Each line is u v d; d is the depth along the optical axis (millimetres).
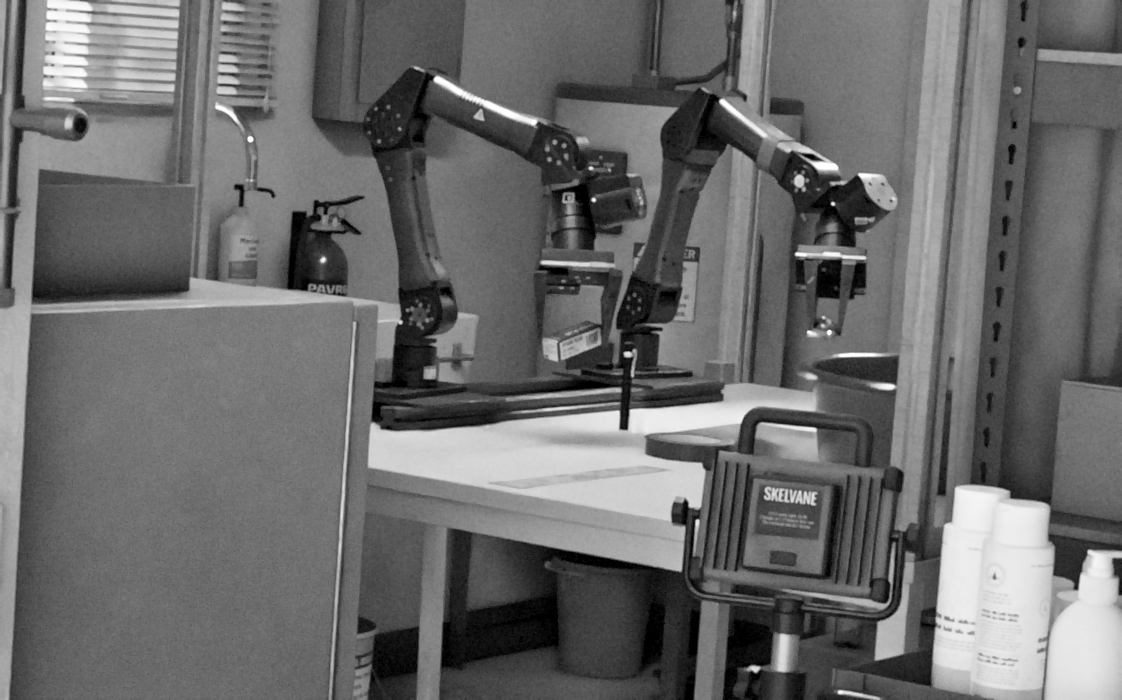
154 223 2760
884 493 2808
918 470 3330
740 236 5036
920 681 2837
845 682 2707
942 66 3304
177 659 2697
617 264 6509
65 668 2585
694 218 6477
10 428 2431
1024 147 3284
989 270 3314
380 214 6419
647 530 3540
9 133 2349
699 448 4030
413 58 6285
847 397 3909
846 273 4326
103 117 5727
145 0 5737
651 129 6463
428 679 5800
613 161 6484
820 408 3977
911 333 3328
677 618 6411
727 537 2830
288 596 2810
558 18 6846
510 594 6953
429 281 4219
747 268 5042
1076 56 3249
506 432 4205
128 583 2635
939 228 3303
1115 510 3338
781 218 6607
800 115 6651
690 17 7068
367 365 2867
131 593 2639
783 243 6628
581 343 4130
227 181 6024
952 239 3324
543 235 6895
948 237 3325
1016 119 3291
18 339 2427
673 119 4600
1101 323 3598
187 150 3933
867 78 6800
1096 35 3487
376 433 4094
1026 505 2652
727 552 2835
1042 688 2671
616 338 6520
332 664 2874
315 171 6235
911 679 2822
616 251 6508
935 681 2736
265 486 2766
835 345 6875
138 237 2744
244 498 2744
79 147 5685
